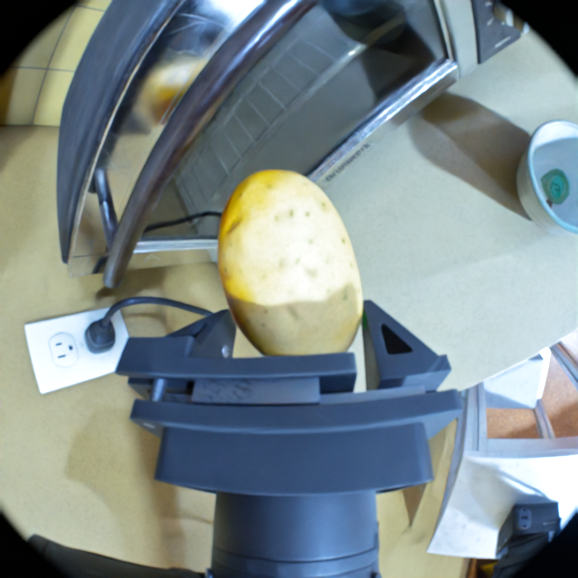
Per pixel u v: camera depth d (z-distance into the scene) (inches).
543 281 6.73
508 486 9.72
